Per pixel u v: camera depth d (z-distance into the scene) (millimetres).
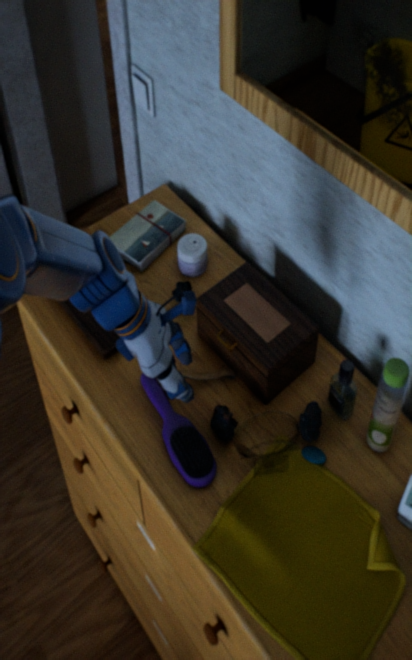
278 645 914
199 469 1057
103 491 1458
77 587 1934
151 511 1164
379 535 988
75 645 1835
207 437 1120
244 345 1132
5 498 2112
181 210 1484
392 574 970
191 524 1024
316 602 948
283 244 1275
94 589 1930
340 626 926
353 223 1083
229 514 1025
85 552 1999
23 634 1855
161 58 1370
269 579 969
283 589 960
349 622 929
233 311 1180
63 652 1824
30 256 614
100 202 3009
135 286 878
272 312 1176
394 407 1018
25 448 2223
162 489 1062
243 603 948
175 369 939
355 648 908
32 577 1954
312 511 1034
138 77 1464
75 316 1262
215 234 1433
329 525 1019
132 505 1272
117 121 3407
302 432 1105
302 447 1106
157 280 1350
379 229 1038
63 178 2862
